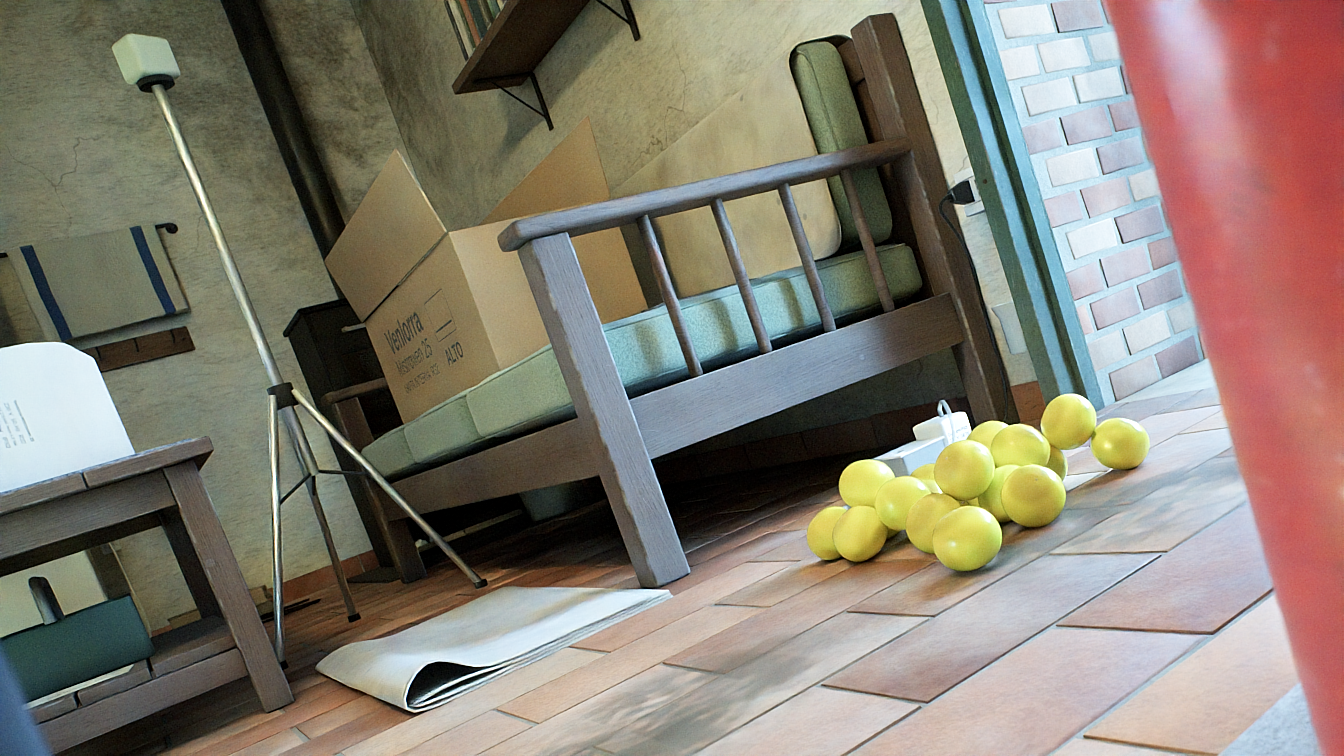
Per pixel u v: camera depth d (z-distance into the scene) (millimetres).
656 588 1634
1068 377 1879
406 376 2648
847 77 2014
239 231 3941
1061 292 1865
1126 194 1985
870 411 2461
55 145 3647
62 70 3675
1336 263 208
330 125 4146
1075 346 1874
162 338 3757
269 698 1698
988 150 1813
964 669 829
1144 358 1979
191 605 3763
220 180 3920
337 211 3913
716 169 2284
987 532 1070
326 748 1308
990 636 885
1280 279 220
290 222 4040
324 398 2982
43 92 3640
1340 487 225
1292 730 563
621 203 1624
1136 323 1974
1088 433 1324
